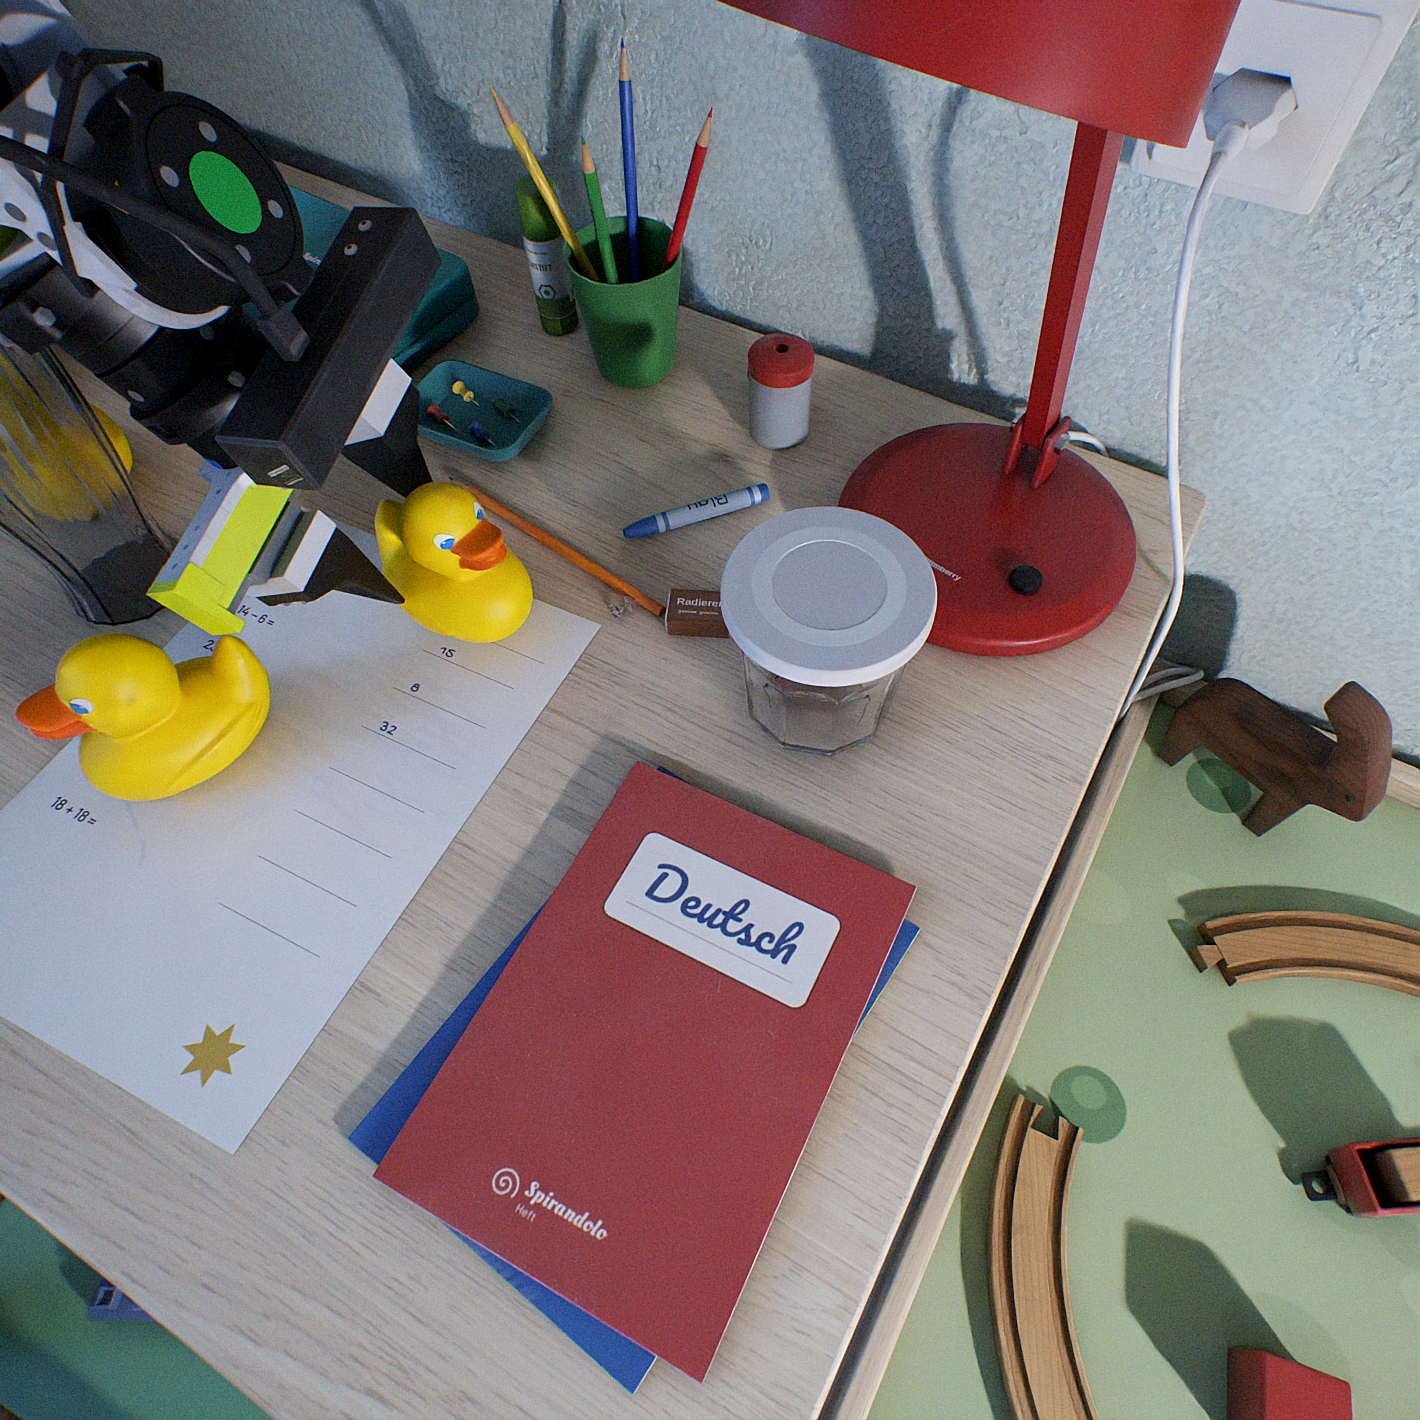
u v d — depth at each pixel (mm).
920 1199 525
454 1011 415
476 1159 380
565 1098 392
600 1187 375
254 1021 417
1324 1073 573
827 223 595
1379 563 578
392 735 493
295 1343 355
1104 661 514
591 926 431
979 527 535
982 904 442
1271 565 617
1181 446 586
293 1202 379
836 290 629
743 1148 381
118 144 312
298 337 348
